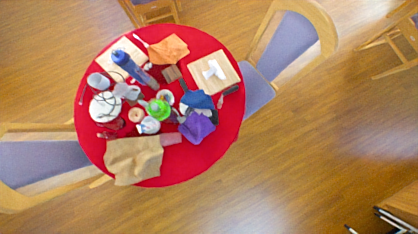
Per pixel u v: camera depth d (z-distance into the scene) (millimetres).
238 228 1287
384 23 1745
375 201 1306
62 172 738
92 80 784
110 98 784
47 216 1353
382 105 1511
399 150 1402
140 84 816
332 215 1290
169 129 749
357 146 1422
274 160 1413
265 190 1353
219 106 773
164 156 719
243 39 1748
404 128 1450
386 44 1677
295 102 1545
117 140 737
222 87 785
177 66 836
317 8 633
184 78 817
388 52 1653
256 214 1309
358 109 1508
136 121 746
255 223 1292
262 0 1879
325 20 631
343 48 1681
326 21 630
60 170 730
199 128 685
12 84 1691
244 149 1445
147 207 1347
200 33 885
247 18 1819
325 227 1270
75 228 1323
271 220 1294
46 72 1717
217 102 778
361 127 1464
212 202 1341
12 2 1992
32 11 1944
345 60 1644
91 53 1761
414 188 1209
